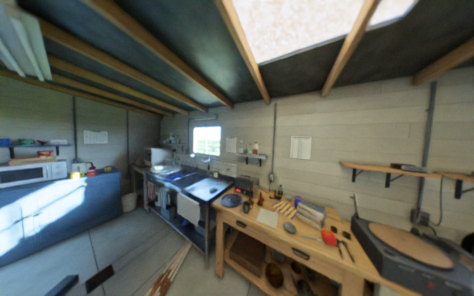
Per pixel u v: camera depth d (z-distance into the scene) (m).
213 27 0.594
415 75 0.783
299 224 0.823
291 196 1.245
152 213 1.954
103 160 1.980
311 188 1.144
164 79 1.128
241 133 1.559
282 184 1.291
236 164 1.613
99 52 0.801
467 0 0.412
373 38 0.581
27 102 1.344
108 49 0.792
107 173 1.709
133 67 0.975
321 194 1.102
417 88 0.791
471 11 0.441
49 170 1.334
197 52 0.765
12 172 1.137
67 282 0.915
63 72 1.133
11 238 1.068
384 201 0.888
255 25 0.588
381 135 0.887
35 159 1.276
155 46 0.680
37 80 1.319
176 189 1.371
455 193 0.722
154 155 2.118
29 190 1.147
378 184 0.902
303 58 0.745
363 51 0.658
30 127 1.371
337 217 0.916
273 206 1.030
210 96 1.434
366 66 0.763
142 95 1.483
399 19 0.496
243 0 0.490
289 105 1.230
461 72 0.701
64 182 1.340
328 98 1.053
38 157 1.351
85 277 1.017
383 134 0.882
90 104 1.810
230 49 0.722
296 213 0.894
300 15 0.529
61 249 1.249
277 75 0.933
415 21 0.493
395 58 0.683
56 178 1.380
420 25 0.506
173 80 1.134
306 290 0.801
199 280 1.057
